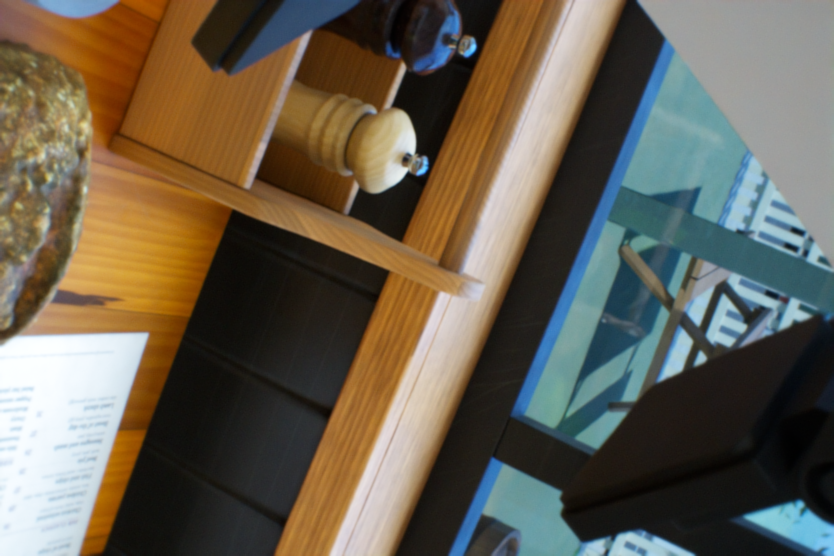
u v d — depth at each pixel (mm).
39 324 678
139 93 669
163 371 832
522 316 954
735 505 142
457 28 687
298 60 637
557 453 933
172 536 911
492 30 816
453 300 846
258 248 905
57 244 540
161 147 660
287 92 708
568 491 155
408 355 817
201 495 904
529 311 952
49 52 593
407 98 868
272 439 884
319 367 875
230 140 642
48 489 749
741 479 127
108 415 784
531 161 883
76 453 765
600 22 903
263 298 898
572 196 948
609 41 945
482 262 872
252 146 637
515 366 952
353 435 826
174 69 660
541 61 648
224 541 893
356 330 866
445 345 871
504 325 959
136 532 924
